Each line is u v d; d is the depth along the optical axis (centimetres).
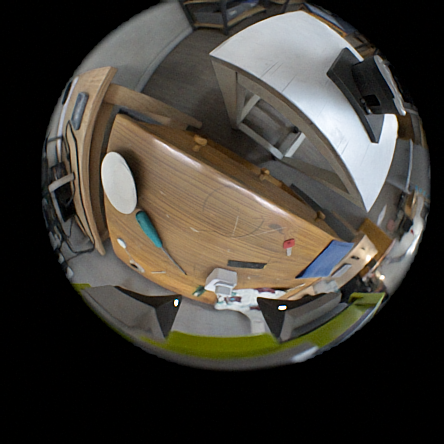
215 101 76.5
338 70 7.0
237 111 32.2
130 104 18.4
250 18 39.6
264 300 6.6
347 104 9.7
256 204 16.6
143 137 13.8
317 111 10.6
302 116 11.7
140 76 55.1
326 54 7.1
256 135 64.5
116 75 31.5
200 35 51.3
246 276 22.4
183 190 16.1
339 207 102.5
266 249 19.4
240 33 7.2
